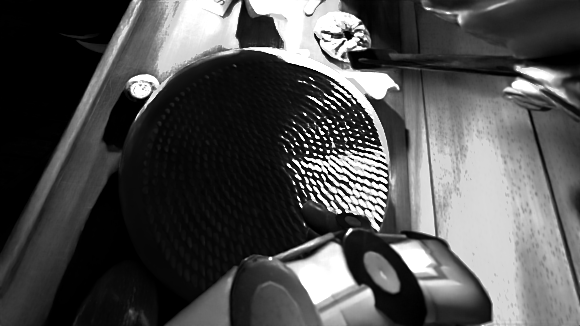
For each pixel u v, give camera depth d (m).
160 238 0.169
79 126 0.197
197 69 0.221
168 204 0.176
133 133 0.194
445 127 0.253
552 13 0.051
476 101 0.236
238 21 0.295
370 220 0.206
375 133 0.234
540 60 0.054
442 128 0.255
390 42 0.332
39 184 0.177
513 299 0.175
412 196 0.258
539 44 0.052
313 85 0.233
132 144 0.189
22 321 0.169
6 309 0.170
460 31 0.272
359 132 0.237
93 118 0.225
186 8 0.288
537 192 0.182
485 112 0.227
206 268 0.169
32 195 0.174
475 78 0.243
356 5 0.345
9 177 0.825
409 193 0.262
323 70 0.240
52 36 1.025
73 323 0.147
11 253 0.161
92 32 0.496
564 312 0.155
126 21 0.236
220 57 0.231
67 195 0.200
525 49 0.054
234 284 0.052
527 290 0.171
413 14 0.336
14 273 0.170
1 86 0.917
